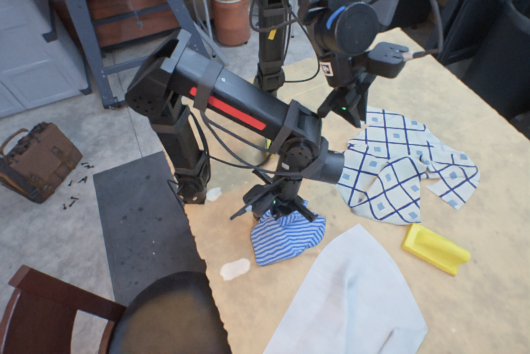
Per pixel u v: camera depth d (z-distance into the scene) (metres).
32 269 0.672
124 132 2.118
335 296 0.633
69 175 1.938
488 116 0.912
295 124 0.468
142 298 0.925
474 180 0.792
